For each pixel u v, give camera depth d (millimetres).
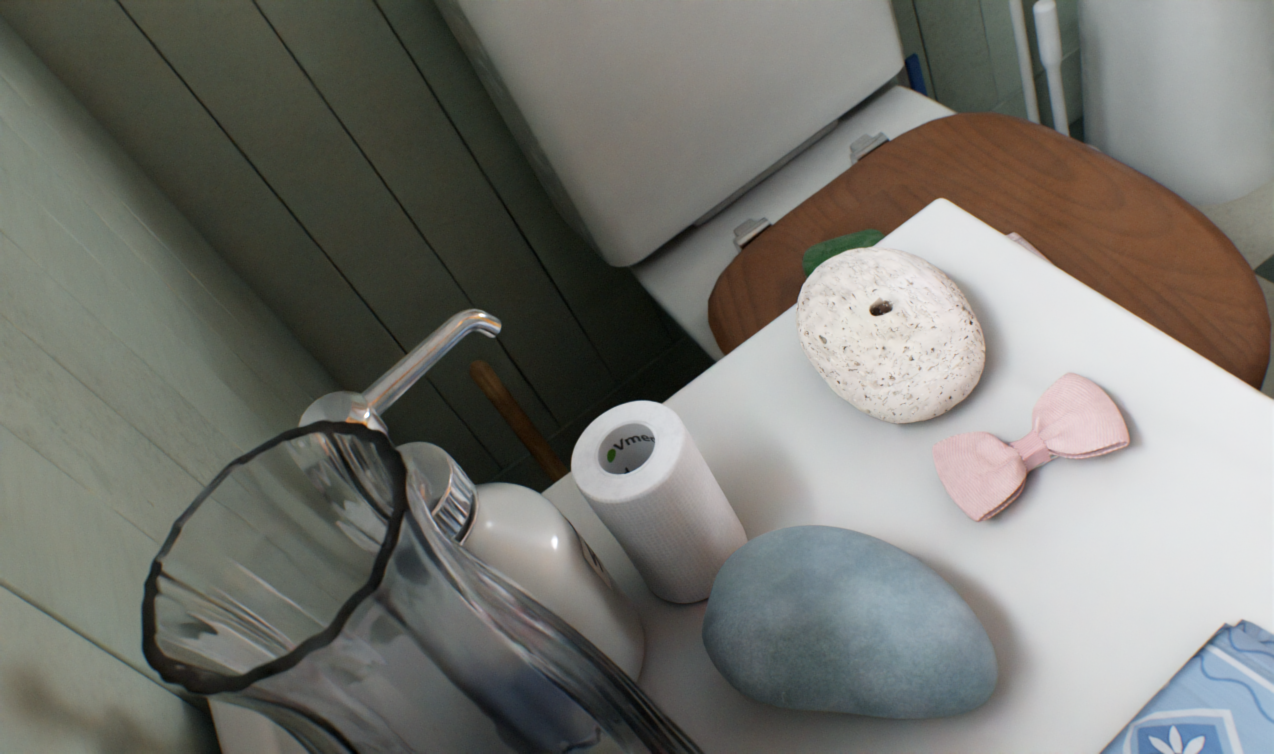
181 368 700
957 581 397
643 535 396
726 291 1048
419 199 1212
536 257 1329
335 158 1141
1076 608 374
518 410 1204
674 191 1134
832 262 476
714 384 501
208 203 1102
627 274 1408
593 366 1462
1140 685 351
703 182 1146
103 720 343
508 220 1281
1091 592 376
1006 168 1009
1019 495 409
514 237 1297
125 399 564
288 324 1214
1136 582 372
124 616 401
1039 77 1576
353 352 1273
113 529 443
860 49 1154
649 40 1028
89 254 683
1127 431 409
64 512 413
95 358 564
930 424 444
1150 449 401
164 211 1011
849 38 1139
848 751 373
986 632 355
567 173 1074
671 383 1541
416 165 1189
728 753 388
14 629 332
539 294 1358
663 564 410
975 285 481
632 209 1120
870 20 1140
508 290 1332
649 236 1149
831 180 1164
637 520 389
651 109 1069
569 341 1420
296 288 1196
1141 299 864
